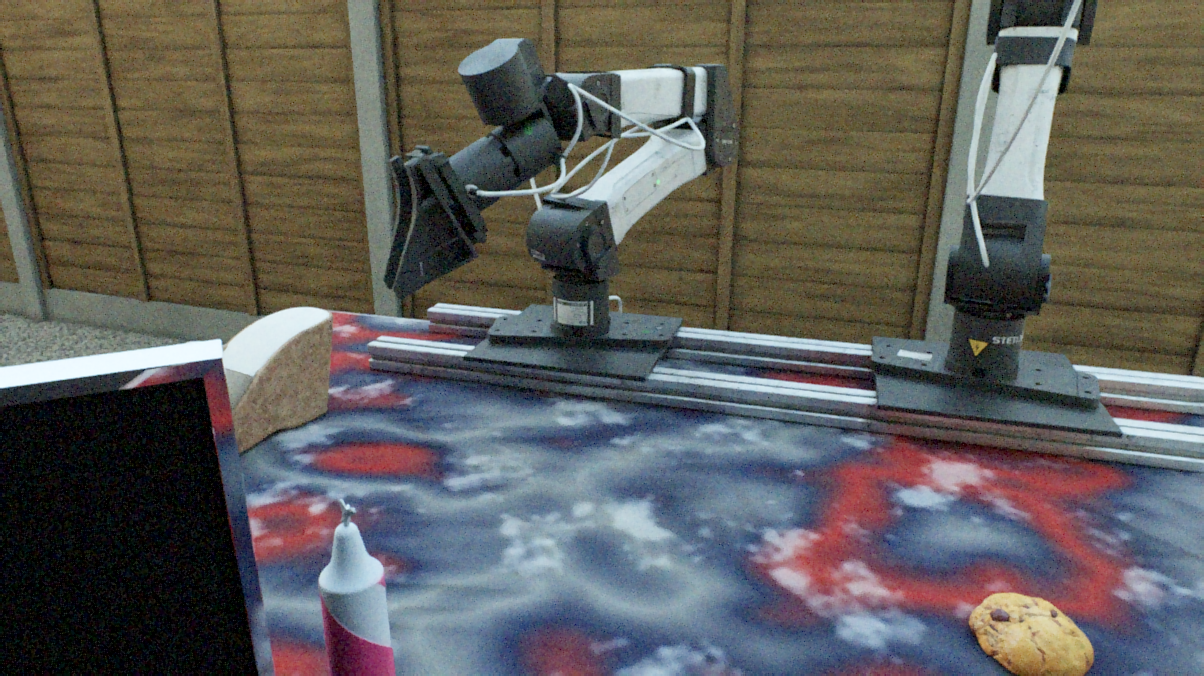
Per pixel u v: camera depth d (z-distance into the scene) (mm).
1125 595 502
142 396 204
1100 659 447
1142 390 773
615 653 451
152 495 219
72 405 197
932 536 566
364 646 261
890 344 823
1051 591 506
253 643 260
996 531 572
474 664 442
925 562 536
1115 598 499
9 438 194
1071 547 553
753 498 615
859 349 861
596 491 624
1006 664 437
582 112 741
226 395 212
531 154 721
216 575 242
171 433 212
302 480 637
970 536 566
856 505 606
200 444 218
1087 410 689
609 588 508
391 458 674
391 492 620
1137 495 621
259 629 258
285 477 642
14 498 202
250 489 623
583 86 746
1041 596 501
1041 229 675
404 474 648
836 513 595
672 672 437
